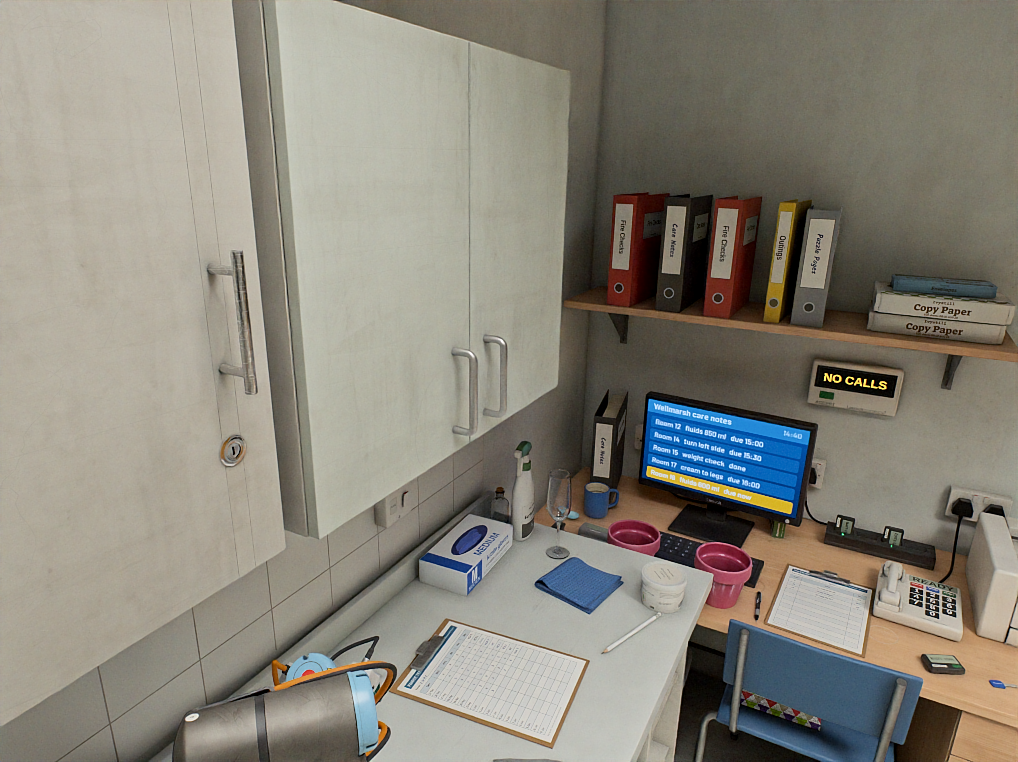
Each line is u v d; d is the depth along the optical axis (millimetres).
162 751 1026
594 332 2394
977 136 1731
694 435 2055
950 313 1642
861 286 1950
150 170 578
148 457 621
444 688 1232
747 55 1933
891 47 1768
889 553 1951
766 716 1760
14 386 512
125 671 970
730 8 1922
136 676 988
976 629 1647
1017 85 1667
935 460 1979
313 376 762
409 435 950
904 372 1956
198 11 592
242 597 1146
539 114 1133
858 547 1989
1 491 516
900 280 1712
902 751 2101
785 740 1688
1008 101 1683
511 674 1269
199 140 614
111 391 580
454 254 975
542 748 1115
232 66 631
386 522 1427
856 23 1790
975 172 1753
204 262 639
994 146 1720
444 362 999
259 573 1172
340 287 777
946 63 1722
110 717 961
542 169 1176
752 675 1627
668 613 1455
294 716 617
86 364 557
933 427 1958
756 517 2183
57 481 552
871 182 1870
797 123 1918
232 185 652
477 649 1332
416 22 1307
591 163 2177
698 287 2095
